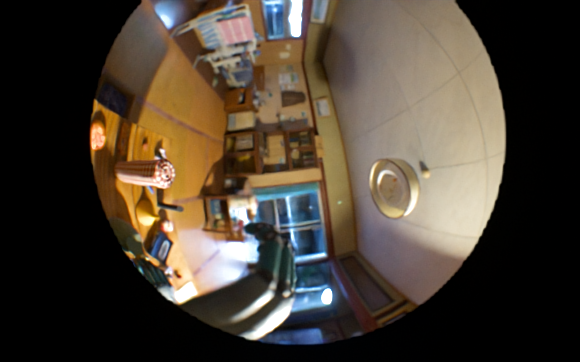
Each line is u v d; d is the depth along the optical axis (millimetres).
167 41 746
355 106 2014
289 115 2800
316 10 1807
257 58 2892
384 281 961
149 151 298
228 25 994
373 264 1409
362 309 573
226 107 2292
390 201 839
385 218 1355
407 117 1016
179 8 696
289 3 1675
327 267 2033
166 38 715
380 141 1488
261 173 2143
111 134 126
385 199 820
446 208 542
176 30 807
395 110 1169
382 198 845
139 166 148
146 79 609
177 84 1055
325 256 2070
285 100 2823
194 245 898
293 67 3191
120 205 113
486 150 248
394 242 1092
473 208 273
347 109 2316
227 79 2473
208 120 1751
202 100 1594
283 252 85
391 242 1146
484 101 236
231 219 1220
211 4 1011
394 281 810
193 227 1007
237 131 2526
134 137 232
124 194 146
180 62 1046
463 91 404
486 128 247
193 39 1193
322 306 1504
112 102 236
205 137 1638
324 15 1888
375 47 1231
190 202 1099
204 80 1623
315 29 2287
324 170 2495
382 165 950
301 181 2438
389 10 785
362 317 428
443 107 612
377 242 1444
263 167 2337
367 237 1744
